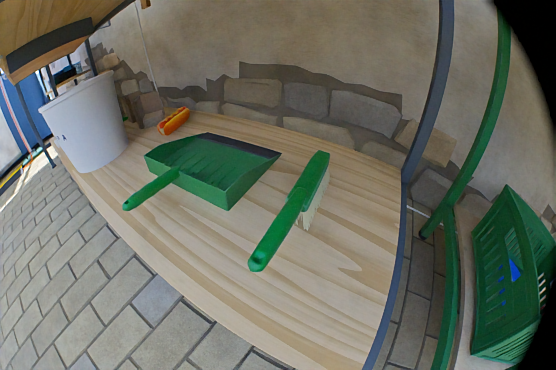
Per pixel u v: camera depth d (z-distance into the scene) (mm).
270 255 213
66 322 362
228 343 358
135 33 780
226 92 786
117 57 1005
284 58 545
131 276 475
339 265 267
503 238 129
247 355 341
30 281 440
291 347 198
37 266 484
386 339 304
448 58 161
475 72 174
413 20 222
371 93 460
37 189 846
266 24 486
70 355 297
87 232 589
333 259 275
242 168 434
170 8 588
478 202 347
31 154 1244
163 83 956
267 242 221
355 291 235
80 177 494
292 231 318
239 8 483
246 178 366
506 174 214
